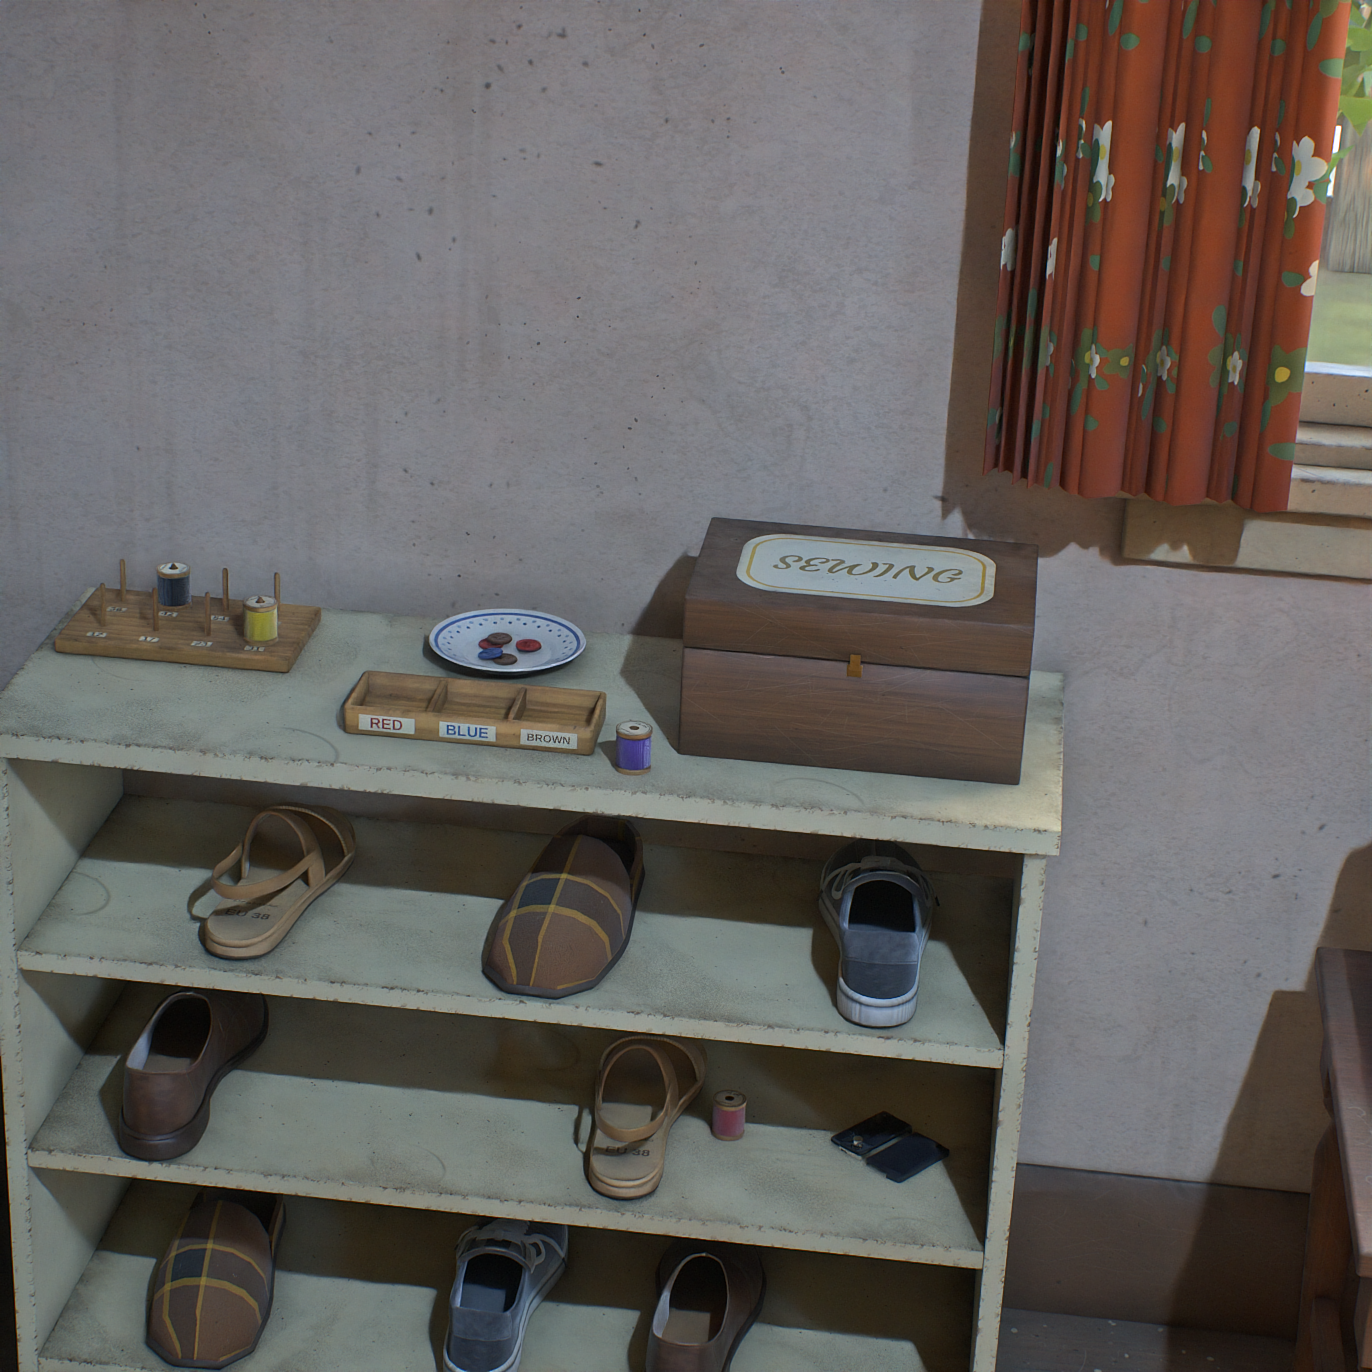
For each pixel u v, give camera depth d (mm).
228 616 2557
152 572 2663
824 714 2344
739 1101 2576
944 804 2312
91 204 2534
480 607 2636
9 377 2606
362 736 2381
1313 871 2634
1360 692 2562
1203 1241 2777
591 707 2425
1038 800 2325
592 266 2499
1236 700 2580
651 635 2625
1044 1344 2784
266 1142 2550
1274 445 2348
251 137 2492
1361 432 2509
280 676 2481
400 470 2594
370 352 2554
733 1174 2535
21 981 2471
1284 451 2353
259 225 2522
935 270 2463
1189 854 2643
